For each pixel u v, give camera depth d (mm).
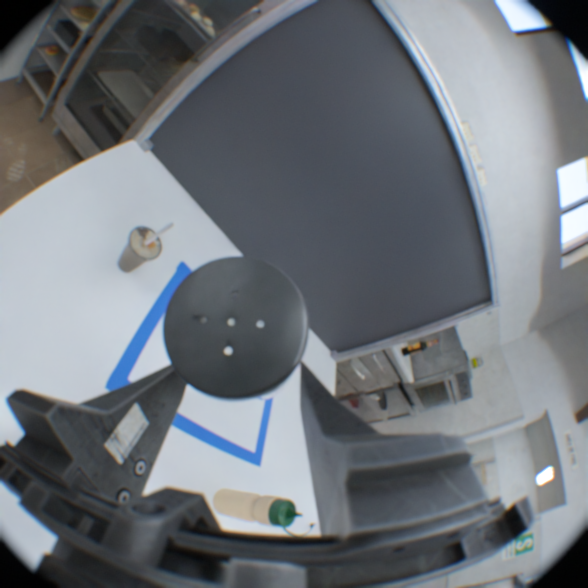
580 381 1348
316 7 348
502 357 2186
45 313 316
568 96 672
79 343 358
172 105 526
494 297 792
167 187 671
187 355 94
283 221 770
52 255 351
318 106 532
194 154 650
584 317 1627
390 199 671
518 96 875
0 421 186
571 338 1657
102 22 627
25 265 298
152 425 88
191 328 98
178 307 101
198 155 652
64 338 336
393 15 318
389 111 509
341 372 1815
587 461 850
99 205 467
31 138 773
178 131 603
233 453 543
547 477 2151
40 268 325
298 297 105
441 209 657
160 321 527
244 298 104
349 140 580
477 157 1073
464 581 869
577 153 903
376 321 1002
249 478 544
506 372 2051
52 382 291
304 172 658
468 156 514
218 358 95
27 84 677
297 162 642
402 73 434
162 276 571
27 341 274
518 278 1732
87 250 421
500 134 1094
